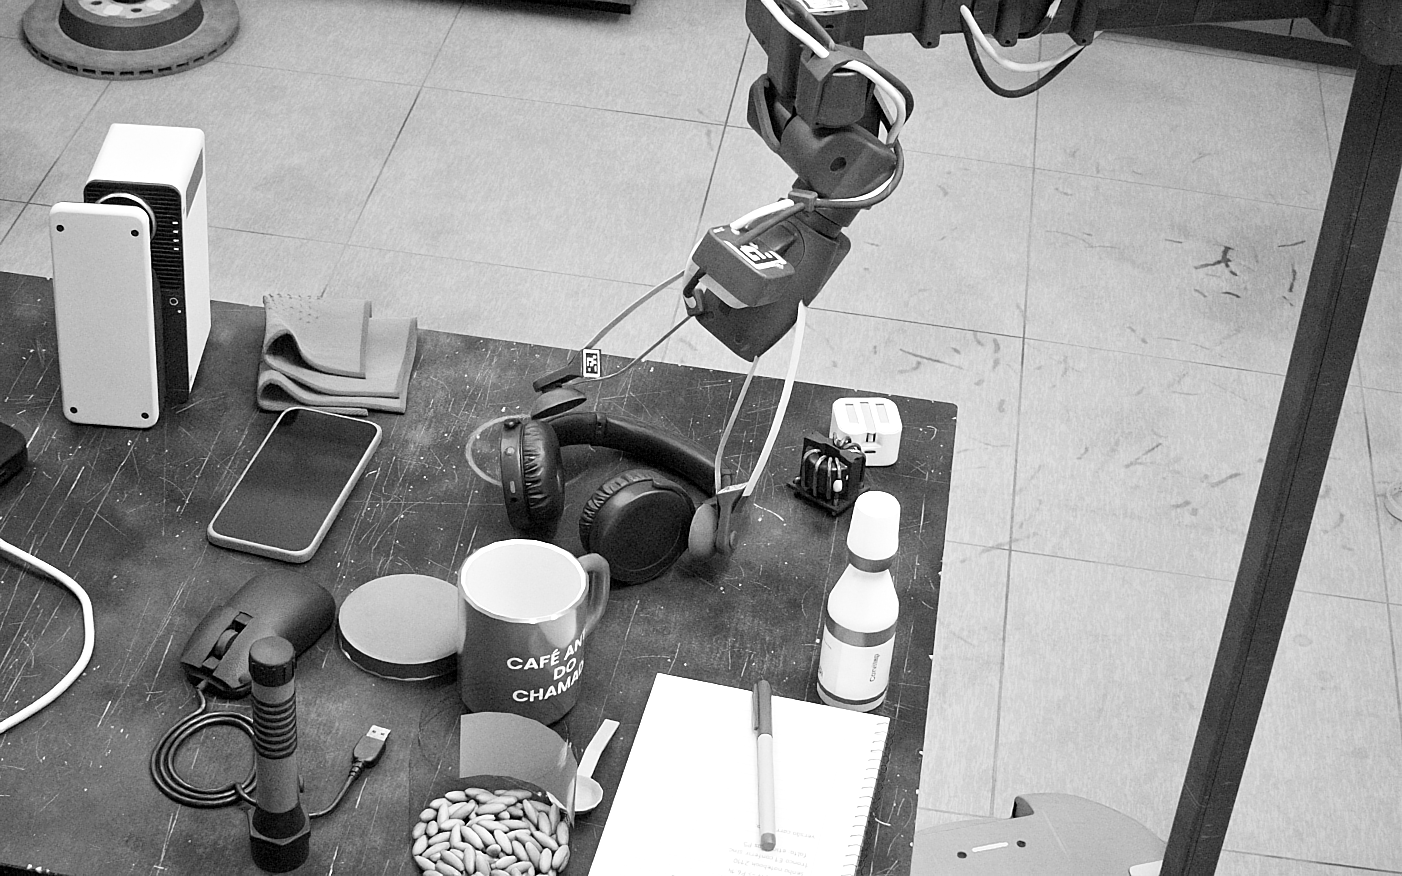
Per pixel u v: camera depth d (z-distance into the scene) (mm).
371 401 1859
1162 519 3079
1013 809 2483
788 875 1501
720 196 3604
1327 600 2976
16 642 1628
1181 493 3124
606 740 1587
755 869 1503
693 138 3730
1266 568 2066
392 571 1715
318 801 1537
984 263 3514
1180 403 3280
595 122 3747
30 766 1539
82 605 1656
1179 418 3253
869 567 1576
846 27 1638
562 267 3427
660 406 1889
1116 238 3596
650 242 3493
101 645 1633
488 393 1886
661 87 3847
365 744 1568
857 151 1653
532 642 1551
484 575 1603
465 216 3513
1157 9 1752
